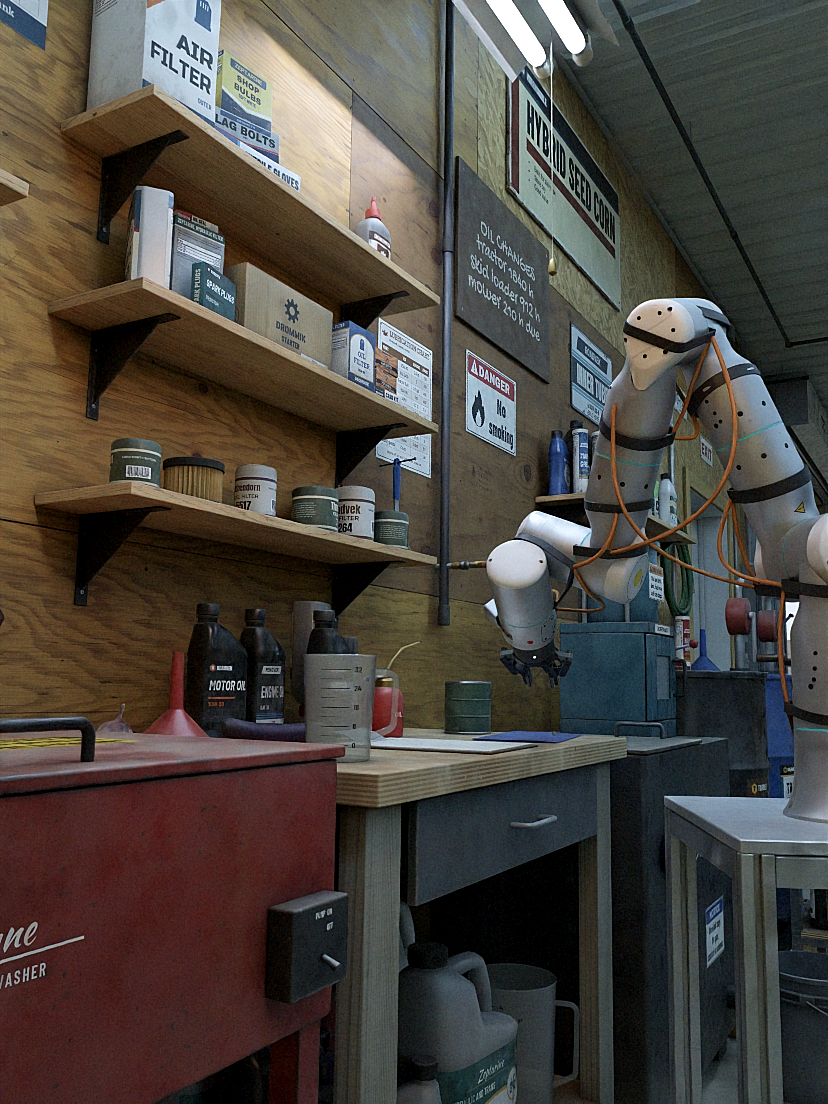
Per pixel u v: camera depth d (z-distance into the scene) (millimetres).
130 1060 798
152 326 1515
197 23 1574
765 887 1089
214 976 891
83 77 1588
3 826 705
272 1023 961
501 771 1419
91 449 1560
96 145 1575
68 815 757
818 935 2883
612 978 1969
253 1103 1280
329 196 2218
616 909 1982
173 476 1569
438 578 2587
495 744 1606
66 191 1544
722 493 5887
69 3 1570
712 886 2445
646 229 4660
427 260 2631
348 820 1161
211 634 1583
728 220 4651
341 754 1086
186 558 1740
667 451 4781
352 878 1148
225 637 1603
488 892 2130
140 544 1657
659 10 3387
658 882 2028
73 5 1577
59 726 808
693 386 1411
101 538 1513
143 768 823
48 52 1527
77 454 1534
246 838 941
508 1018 1597
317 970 973
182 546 1732
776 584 1375
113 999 786
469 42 2953
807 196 4633
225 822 916
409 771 1185
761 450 1370
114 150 1589
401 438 2448
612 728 2582
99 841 782
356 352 1927
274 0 2071
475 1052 1469
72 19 1574
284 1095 1016
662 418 1419
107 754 914
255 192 1720
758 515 1395
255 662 1687
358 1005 1122
